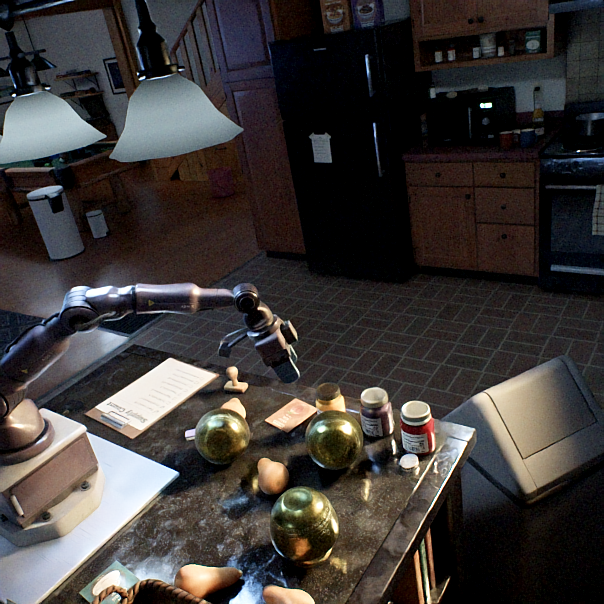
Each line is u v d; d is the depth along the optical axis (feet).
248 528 3.929
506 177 11.570
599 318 11.023
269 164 14.705
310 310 13.275
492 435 5.093
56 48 32.605
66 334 3.572
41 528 4.026
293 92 12.777
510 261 12.332
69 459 4.185
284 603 3.148
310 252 14.613
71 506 4.135
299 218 14.998
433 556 5.012
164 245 19.130
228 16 13.396
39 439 4.046
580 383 5.395
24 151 3.548
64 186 20.329
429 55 12.975
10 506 3.885
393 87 12.025
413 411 4.192
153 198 25.004
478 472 5.510
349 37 11.506
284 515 3.458
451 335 11.348
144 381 5.815
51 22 31.872
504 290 12.607
